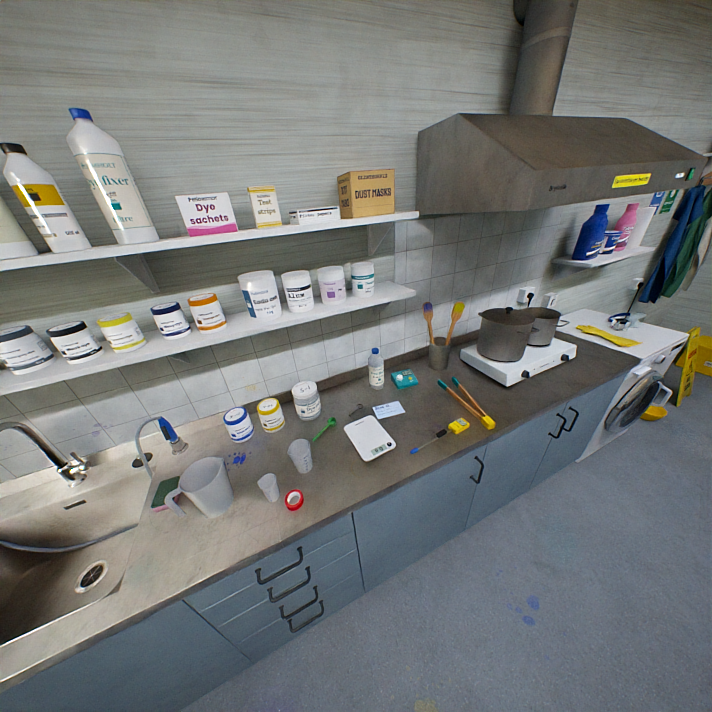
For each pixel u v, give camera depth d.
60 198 0.574
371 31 0.771
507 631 1.101
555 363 1.239
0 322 0.718
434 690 0.986
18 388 0.633
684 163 0.866
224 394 1.074
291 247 0.941
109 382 0.883
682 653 1.008
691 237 2.023
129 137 0.667
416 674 1.023
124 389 0.912
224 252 0.863
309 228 0.745
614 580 1.211
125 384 0.906
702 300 2.491
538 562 1.295
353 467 0.872
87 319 0.793
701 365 2.389
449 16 0.834
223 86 0.696
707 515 1.405
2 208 0.555
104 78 0.611
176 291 0.855
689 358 2.004
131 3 0.582
